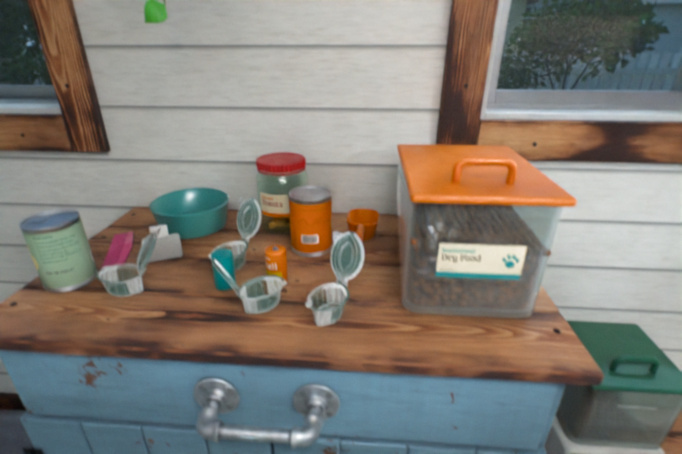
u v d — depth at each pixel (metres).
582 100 0.798
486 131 0.768
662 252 0.870
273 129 0.819
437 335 0.517
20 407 1.263
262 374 0.520
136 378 0.542
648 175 0.799
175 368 0.528
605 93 0.789
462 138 0.778
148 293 0.606
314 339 0.511
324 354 0.487
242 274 0.652
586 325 0.830
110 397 0.564
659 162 0.768
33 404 0.584
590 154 0.772
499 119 0.768
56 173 0.903
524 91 0.799
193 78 0.787
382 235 0.783
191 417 0.569
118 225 0.825
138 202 0.919
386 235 0.782
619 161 0.773
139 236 0.779
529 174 0.540
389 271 0.659
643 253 0.874
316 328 0.530
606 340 0.788
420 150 0.657
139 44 0.767
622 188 0.815
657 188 0.809
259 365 0.492
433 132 0.796
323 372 0.509
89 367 0.540
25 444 1.170
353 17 0.717
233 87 0.788
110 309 0.569
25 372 0.555
